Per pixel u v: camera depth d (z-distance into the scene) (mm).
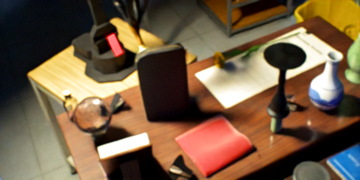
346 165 1001
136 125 1150
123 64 1561
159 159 1056
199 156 1029
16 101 2467
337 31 1374
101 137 1105
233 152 1029
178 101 1127
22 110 2405
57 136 1835
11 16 3187
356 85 1184
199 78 1265
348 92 1166
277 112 1017
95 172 1045
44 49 2829
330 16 2255
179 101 1128
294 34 1372
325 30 1384
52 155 2137
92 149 1101
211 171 1004
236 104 1173
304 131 1079
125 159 928
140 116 1174
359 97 1149
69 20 3068
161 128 1133
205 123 1125
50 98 2459
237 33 2757
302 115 1120
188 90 1116
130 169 917
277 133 1083
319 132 1072
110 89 1506
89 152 1095
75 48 1654
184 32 2821
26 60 2756
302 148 1045
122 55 1538
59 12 3164
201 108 1174
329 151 1152
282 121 1111
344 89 1176
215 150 1035
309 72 1242
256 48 1334
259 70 1267
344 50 1300
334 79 1057
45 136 2239
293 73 1243
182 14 2986
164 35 2818
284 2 2976
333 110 1123
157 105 1122
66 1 3276
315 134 1068
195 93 1221
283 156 1030
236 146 1036
